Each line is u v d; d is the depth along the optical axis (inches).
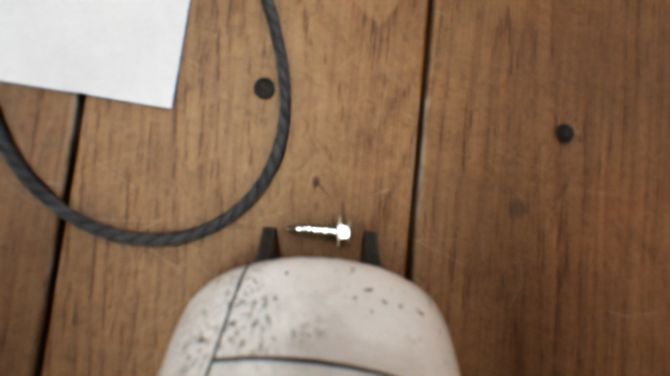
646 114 7.09
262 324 3.50
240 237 5.89
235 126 5.99
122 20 5.79
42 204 5.51
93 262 5.57
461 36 6.64
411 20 6.53
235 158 5.95
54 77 5.60
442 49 6.58
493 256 6.47
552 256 6.63
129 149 5.74
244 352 3.31
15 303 5.38
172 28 5.89
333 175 6.16
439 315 4.25
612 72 7.04
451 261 6.35
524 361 6.43
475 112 6.59
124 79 5.74
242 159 5.97
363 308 3.69
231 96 6.01
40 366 5.50
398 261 6.23
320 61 6.25
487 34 6.72
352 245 6.13
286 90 5.96
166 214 5.75
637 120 7.05
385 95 6.38
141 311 5.62
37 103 5.59
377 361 3.30
